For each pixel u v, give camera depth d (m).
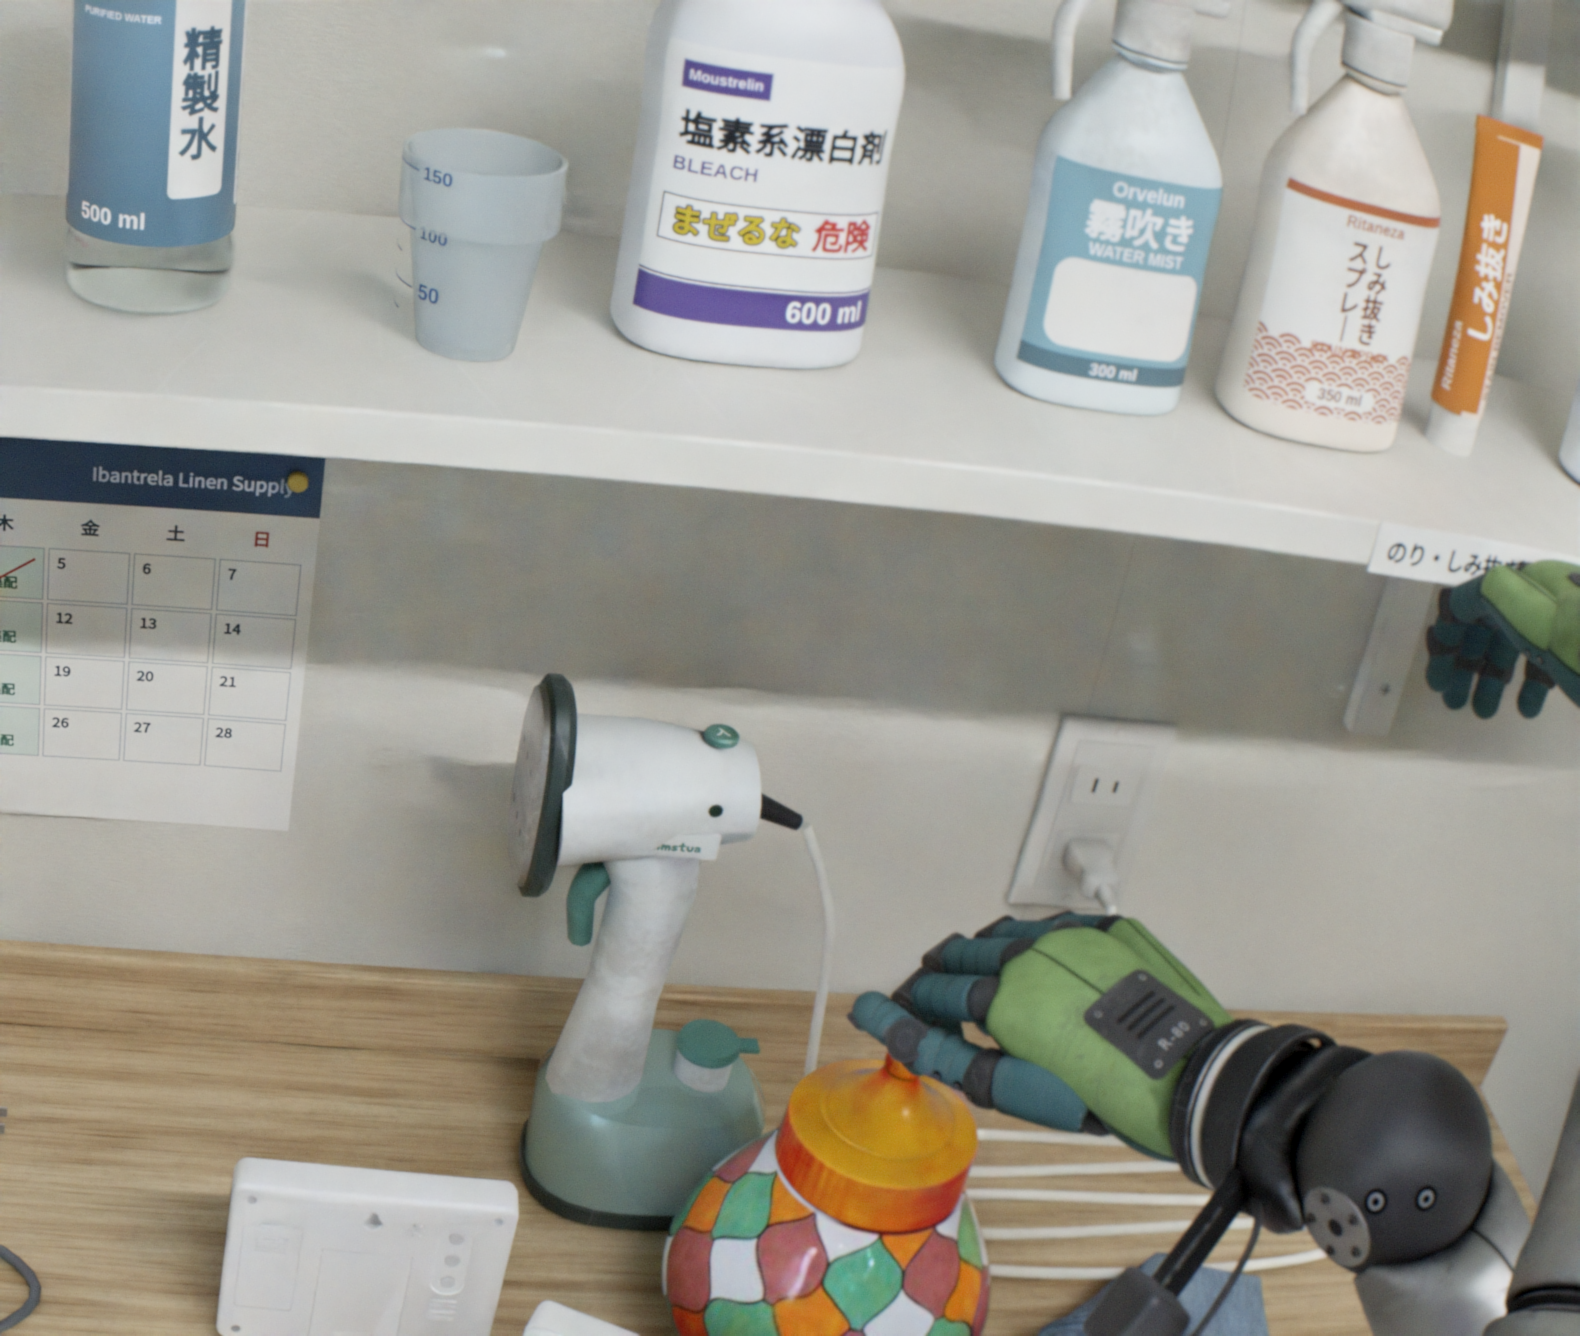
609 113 0.891
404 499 1.001
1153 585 0.983
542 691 0.929
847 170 0.737
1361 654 0.988
